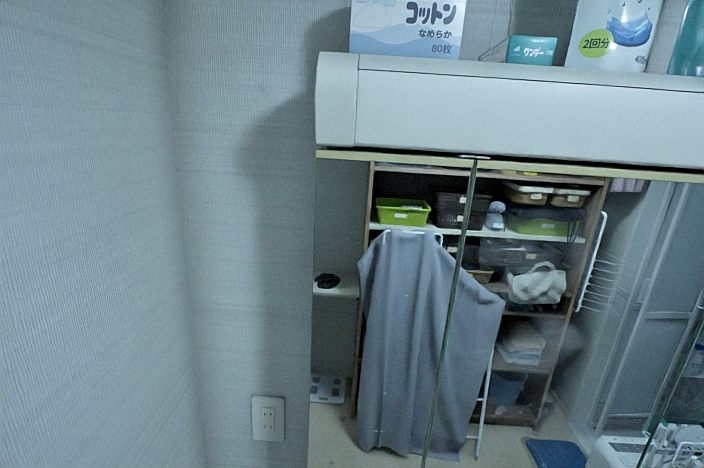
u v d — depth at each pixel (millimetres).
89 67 382
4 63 289
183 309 643
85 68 376
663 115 364
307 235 614
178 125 563
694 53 378
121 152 445
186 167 583
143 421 533
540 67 374
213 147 572
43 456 353
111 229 436
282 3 504
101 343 431
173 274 598
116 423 469
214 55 529
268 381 716
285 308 661
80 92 372
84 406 408
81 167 381
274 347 689
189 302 664
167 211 565
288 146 567
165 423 601
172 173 573
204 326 679
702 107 362
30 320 330
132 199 474
